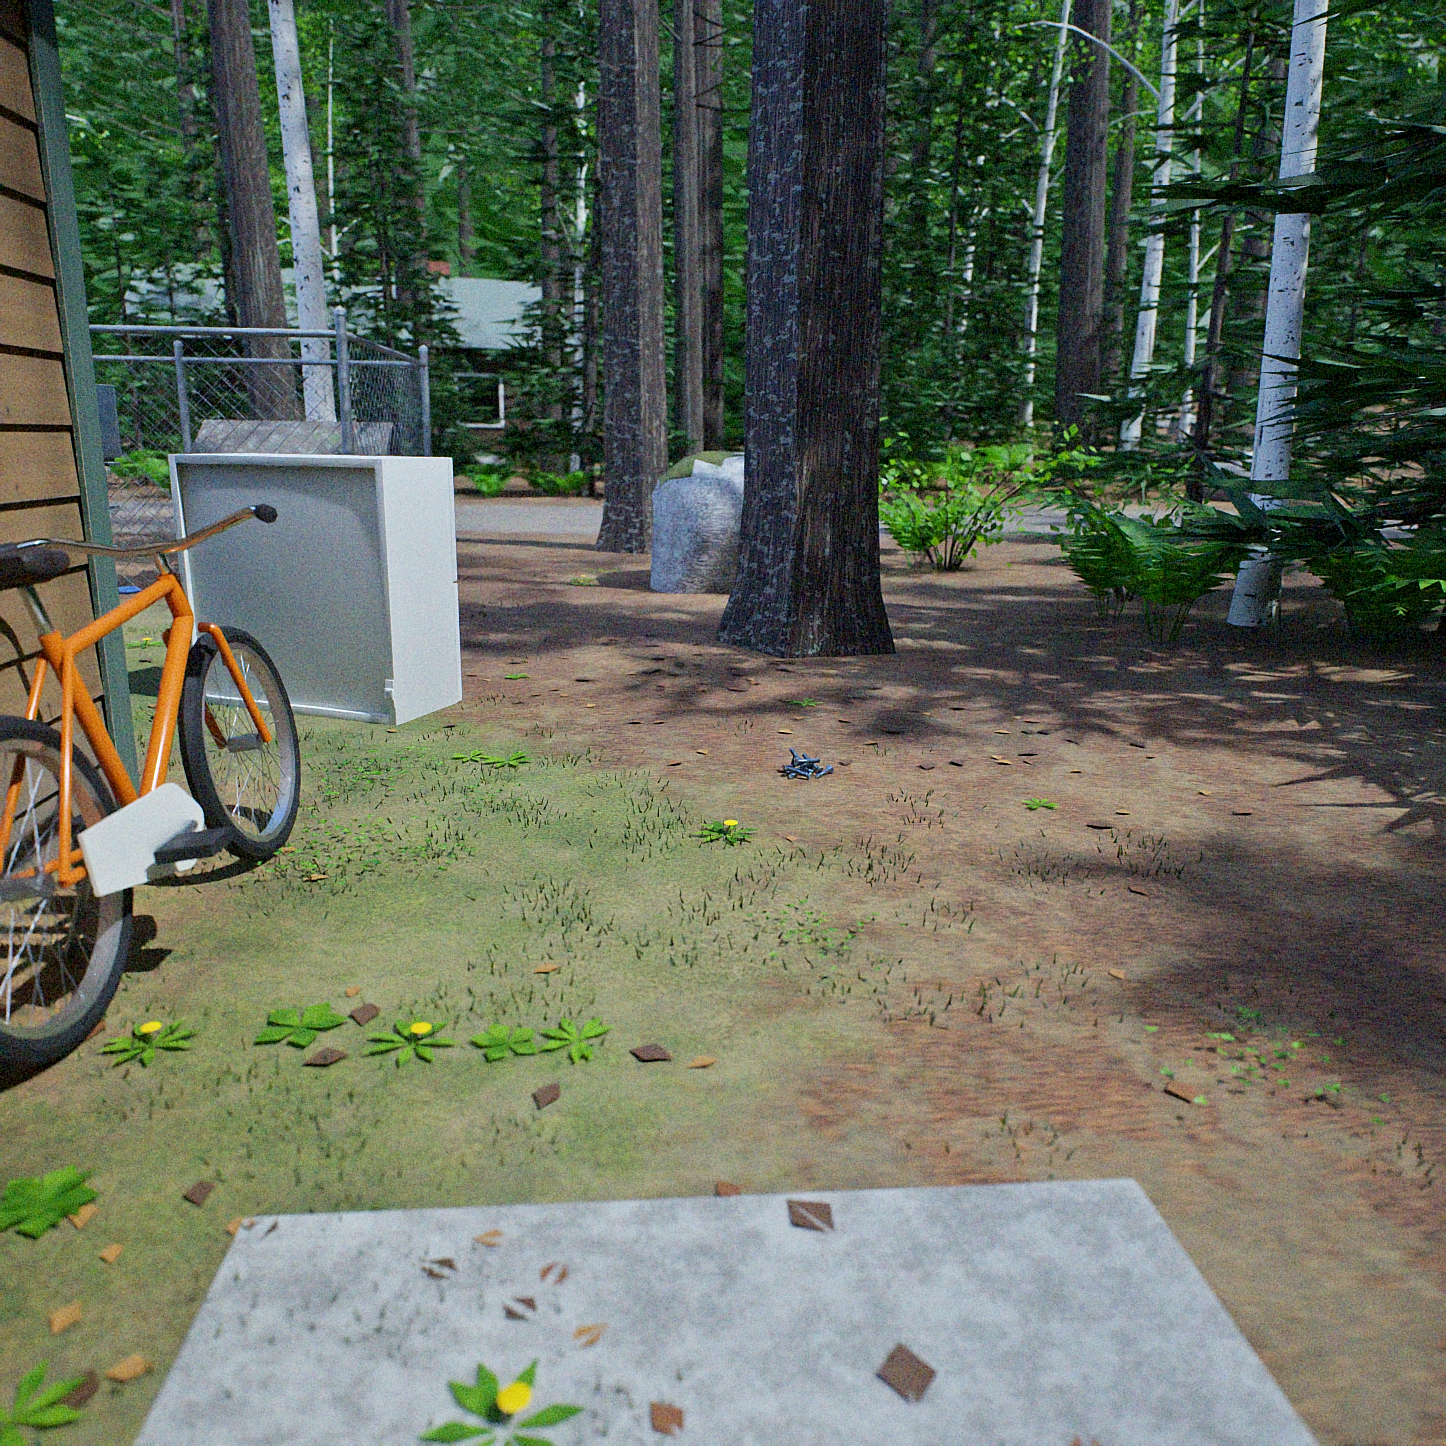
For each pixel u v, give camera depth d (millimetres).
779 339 4312
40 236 2179
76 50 29115
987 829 2481
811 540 4396
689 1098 1454
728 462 6265
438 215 31575
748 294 4438
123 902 1698
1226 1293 1132
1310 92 4618
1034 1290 1127
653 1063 1534
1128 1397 1002
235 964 1802
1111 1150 1359
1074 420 16674
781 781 2808
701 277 15308
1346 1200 1274
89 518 2333
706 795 2690
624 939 1912
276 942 1882
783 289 4256
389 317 16209
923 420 16334
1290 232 4741
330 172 19816
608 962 1827
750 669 4170
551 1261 1157
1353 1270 1166
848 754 3058
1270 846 2400
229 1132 1370
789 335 4260
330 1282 1125
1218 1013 1690
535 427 16130
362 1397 991
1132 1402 997
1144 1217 1236
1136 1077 1516
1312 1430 976
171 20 25532
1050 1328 1079
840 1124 1403
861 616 4483
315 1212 1231
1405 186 3539
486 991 1726
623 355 8062
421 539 3325
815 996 1725
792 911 2035
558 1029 1602
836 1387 1008
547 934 1927
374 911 2010
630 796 2606
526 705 3564
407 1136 1367
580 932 1936
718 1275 1141
